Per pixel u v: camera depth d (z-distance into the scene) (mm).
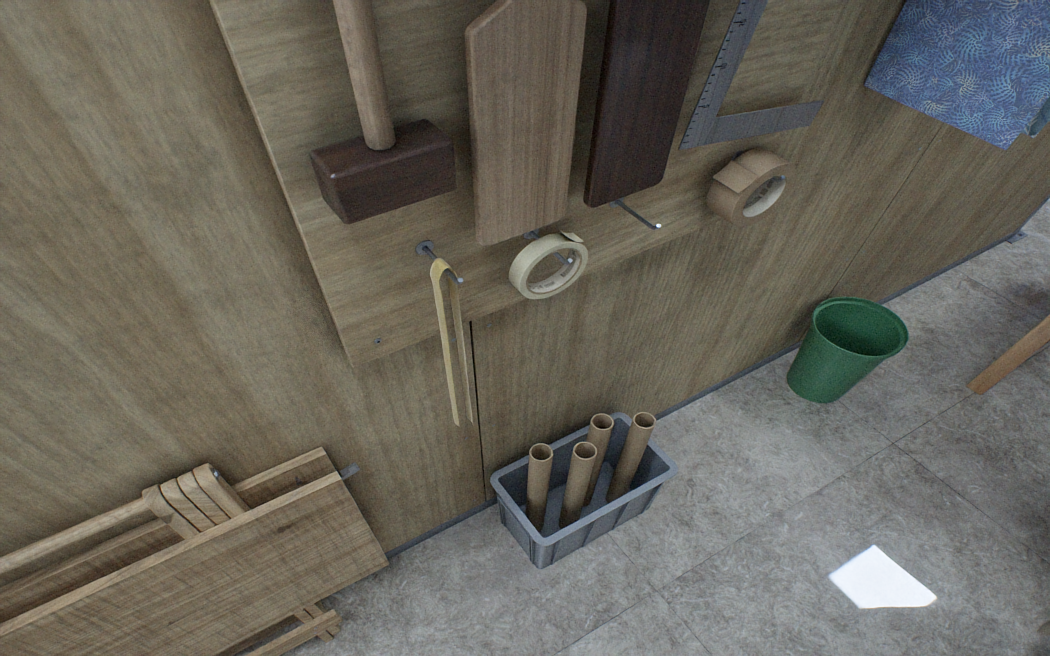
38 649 858
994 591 1463
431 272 706
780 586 1471
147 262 594
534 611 1434
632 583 1475
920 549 1529
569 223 823
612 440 1578
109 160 508
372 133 516
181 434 800
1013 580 1480
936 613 1431
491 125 575
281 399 850
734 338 1586
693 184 903
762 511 1593
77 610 843
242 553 948
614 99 629
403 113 573
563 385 1277
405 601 1449
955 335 1982
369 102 491
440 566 1502
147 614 932
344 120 549
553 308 1031
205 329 691
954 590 1464
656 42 600
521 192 663
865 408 1800
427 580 1480
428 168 552
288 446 942
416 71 548
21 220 508
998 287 2124
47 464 722
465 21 537
